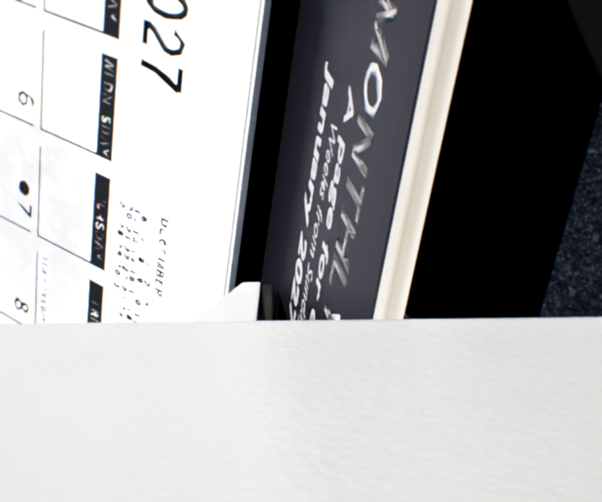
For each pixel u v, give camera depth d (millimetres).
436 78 92
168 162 153
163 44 147
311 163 131
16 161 173
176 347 54
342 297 114
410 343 55
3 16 164
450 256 221
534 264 222
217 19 140
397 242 100
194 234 154
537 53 201
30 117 168
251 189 174
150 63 149
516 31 199
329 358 52
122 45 151
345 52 117
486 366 51
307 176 133
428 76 92
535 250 220
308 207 132
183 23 143
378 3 105
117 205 162
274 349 54
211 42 141
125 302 168
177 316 162
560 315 1232
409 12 95
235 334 56
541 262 222
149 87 151
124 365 51
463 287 225
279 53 155
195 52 144
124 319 170
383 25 103
